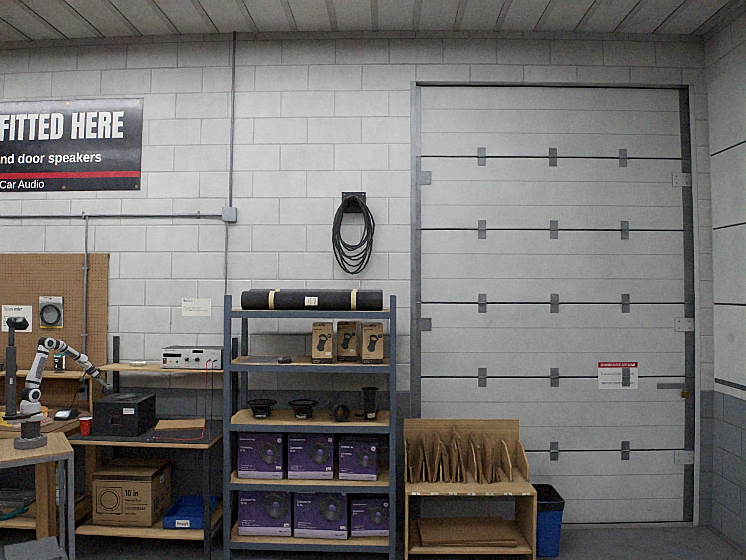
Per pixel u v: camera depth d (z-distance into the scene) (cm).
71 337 389.6
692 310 388.8
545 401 389.2
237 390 387.7
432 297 393.8
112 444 323.3
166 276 391.9
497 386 390.4
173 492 386.1
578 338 390.3
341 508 336.6
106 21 376.1
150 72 397.7
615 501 385.4
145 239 393.2
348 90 393.7
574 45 391.1
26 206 396.3
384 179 390.7
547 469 387.4
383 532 340.9
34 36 395.3
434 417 390.7
